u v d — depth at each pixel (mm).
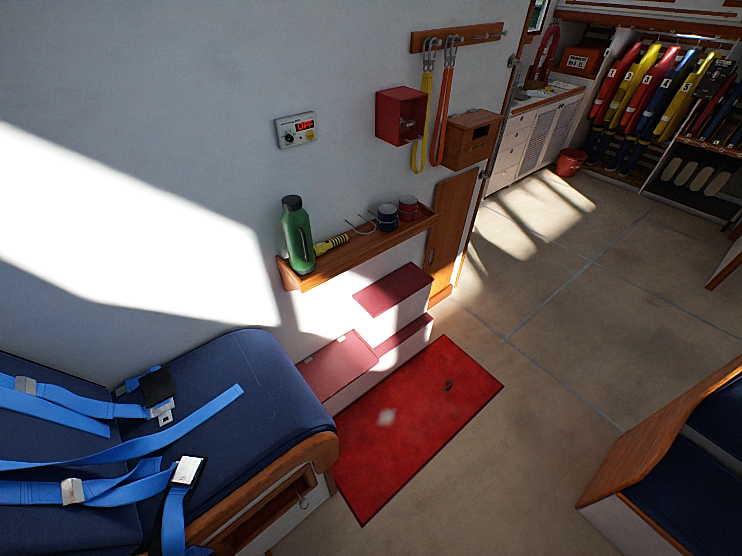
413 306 1793
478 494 1516
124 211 814
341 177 1198
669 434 1162
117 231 829
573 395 1872
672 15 2661
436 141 1425
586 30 3782
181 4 672
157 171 812
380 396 1851
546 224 3118
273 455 933
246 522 1141
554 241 2924
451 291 2373
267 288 1270
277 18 794
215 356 1146
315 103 977
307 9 824
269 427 972
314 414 1062
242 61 797
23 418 711
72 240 778
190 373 1097
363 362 1698
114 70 663
